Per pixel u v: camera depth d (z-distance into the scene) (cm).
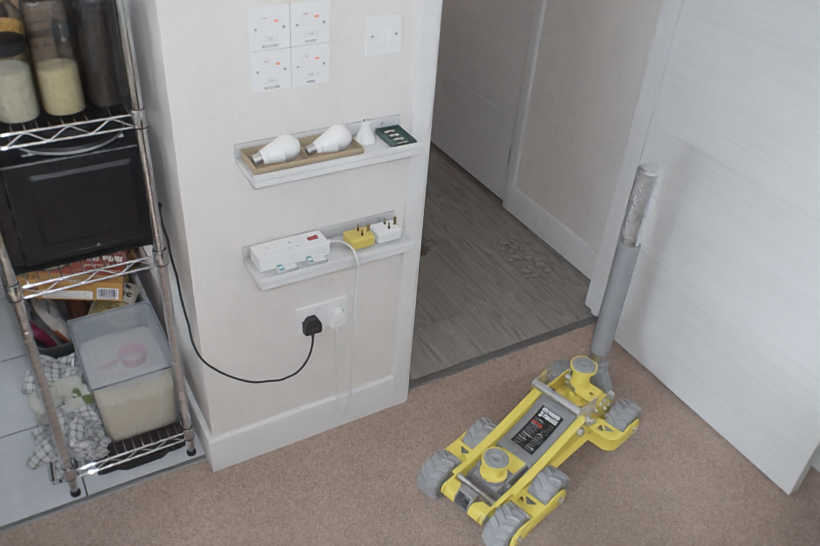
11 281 163.7
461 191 353.8
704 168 219.9
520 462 213.8
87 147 161.1
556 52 290.4
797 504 221.2
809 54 183.7
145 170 165.4
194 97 154.7
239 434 213.8
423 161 192.6
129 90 154.7
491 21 321.2
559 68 291.2
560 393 232.5
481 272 303.5
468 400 246.4
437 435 233.6
